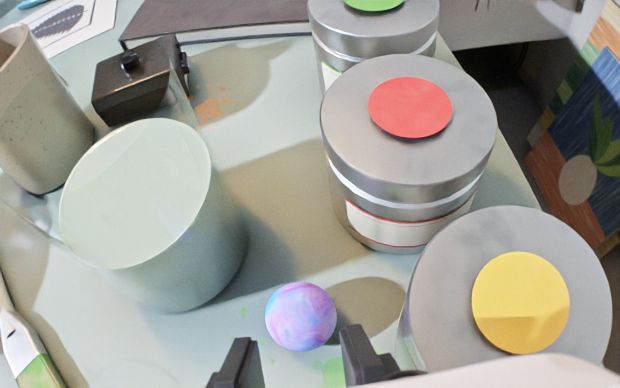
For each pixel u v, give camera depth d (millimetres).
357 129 190
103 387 204
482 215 159
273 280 235
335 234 247
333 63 259
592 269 139
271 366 207
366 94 202
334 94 204
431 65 210
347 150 184
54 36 435
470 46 1108
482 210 160
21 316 225
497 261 144
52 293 241
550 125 1137
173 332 222
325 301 194
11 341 207
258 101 315
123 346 218
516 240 151
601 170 948
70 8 473
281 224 254
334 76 268
